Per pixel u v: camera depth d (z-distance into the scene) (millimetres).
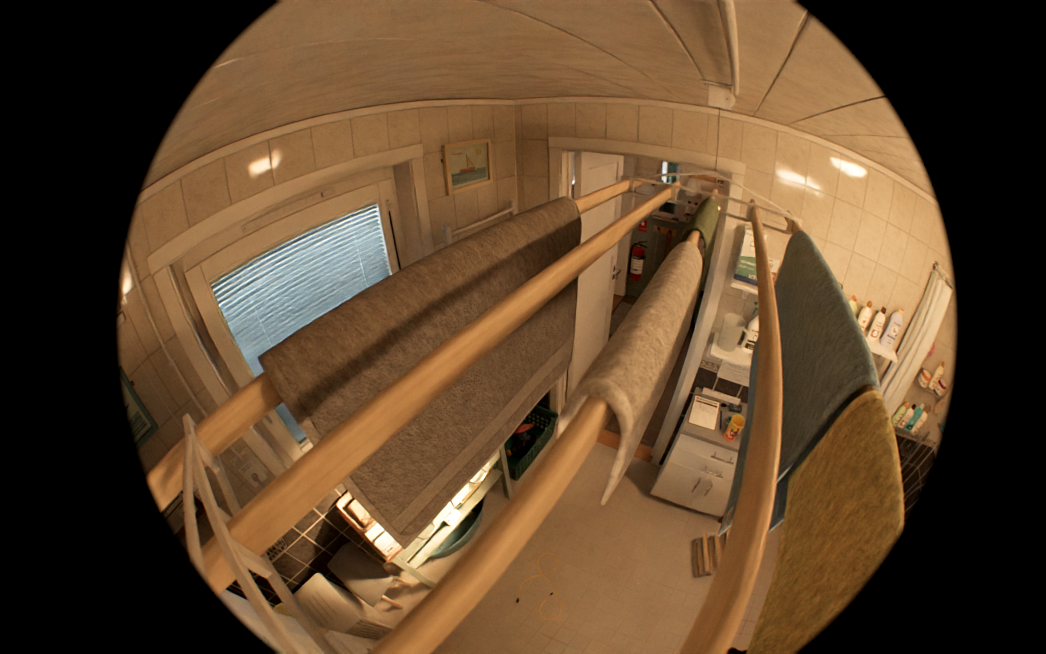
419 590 1483
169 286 473
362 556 1262
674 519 1871
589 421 175
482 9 220
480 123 1349
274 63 190
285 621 450
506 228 410
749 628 1054
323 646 77
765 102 562
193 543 51
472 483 1532
